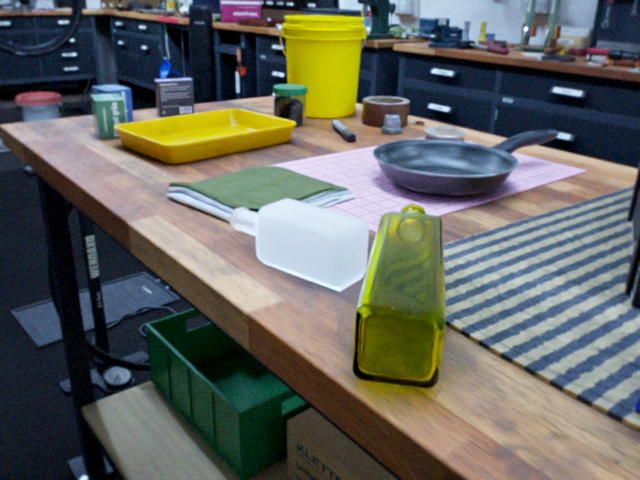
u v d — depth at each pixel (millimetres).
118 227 732
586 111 2407
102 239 2783
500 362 454
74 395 1365
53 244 1213
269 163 950
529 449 368
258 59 4143
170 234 672
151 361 1414
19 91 6461
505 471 351
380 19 3337
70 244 1235
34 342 1964
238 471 1167
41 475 1443
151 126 1064
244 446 1139
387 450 400
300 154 1005
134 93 6488
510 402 410
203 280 572
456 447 369
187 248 637
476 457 361
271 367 502
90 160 943
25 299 2241
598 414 400
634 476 349
